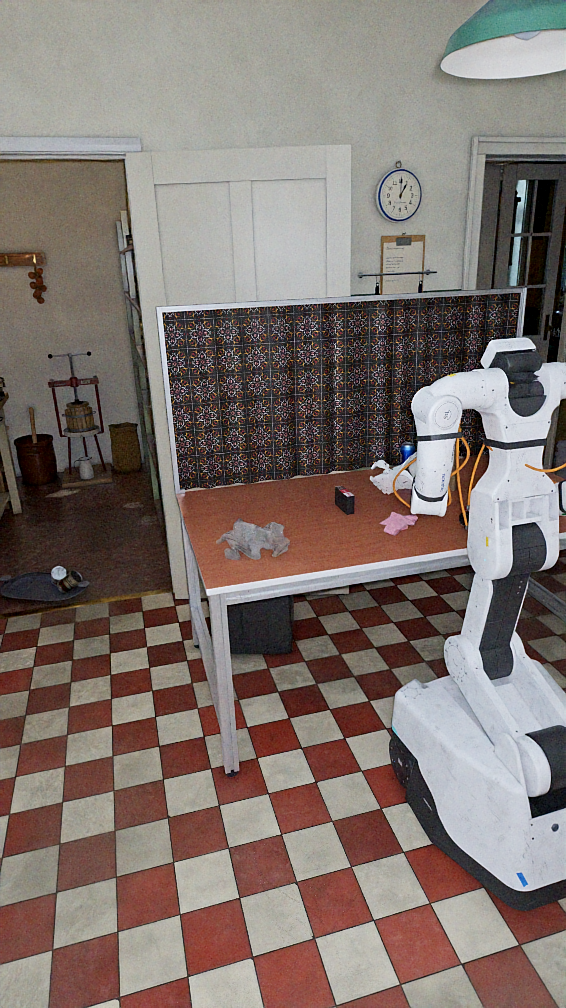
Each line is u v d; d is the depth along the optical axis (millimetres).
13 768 2276
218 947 1658
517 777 1665
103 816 2065
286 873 1851
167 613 3244
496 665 1908
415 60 2780
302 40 2638
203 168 2597
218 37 2555
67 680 2748
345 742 2341
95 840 1980
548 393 1620
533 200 5085
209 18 2525
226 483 2768
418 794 1939
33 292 4980
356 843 1938
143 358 3605
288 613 2778
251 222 2674
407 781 2068
